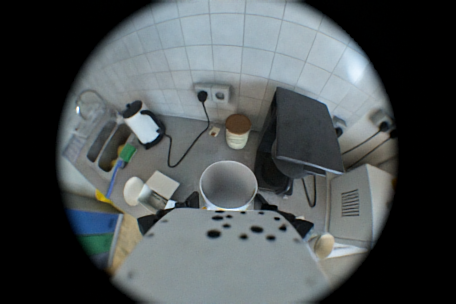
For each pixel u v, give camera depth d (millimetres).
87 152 566
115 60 323
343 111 328
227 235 56
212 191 231
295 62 263
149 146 534
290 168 267
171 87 473
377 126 255
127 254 941
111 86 484
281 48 241
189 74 399
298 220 94
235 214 86
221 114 581
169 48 296
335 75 237
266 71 326
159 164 535
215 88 403
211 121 644
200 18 201
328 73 244
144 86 479
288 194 446
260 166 496
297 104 280
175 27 226
